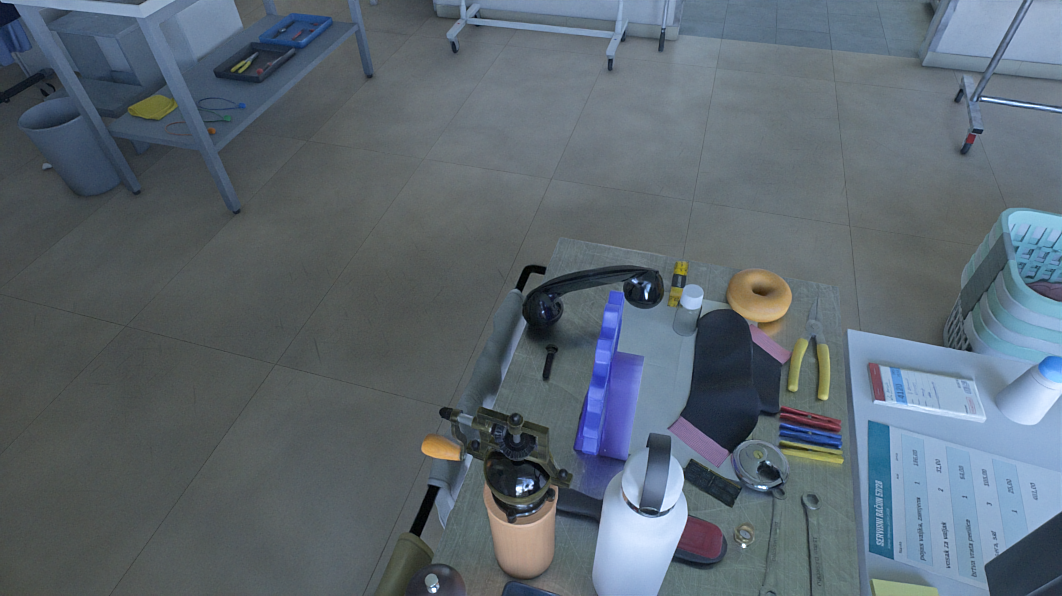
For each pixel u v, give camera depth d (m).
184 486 1.668
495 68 3.331
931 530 0.801
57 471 1.710
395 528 1.572
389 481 1.663
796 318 0.919
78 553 1.547
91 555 1.543
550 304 0.884
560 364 0.871
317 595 1.463
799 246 2.272
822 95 3.037
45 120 2.535
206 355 1.987
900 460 0.871
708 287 0.969
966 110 2.904
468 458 0.905
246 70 2.736
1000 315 1.559
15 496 1.660
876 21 3.623
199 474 1.692
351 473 1.682
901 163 2.620
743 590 0.655
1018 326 1.531
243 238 2.391
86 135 2.467
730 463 0.757
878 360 0.995
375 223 2.433
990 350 1.614
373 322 2.067
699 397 0.816
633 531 0.506
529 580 0.668
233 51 2.884
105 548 1.555
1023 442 0.886
